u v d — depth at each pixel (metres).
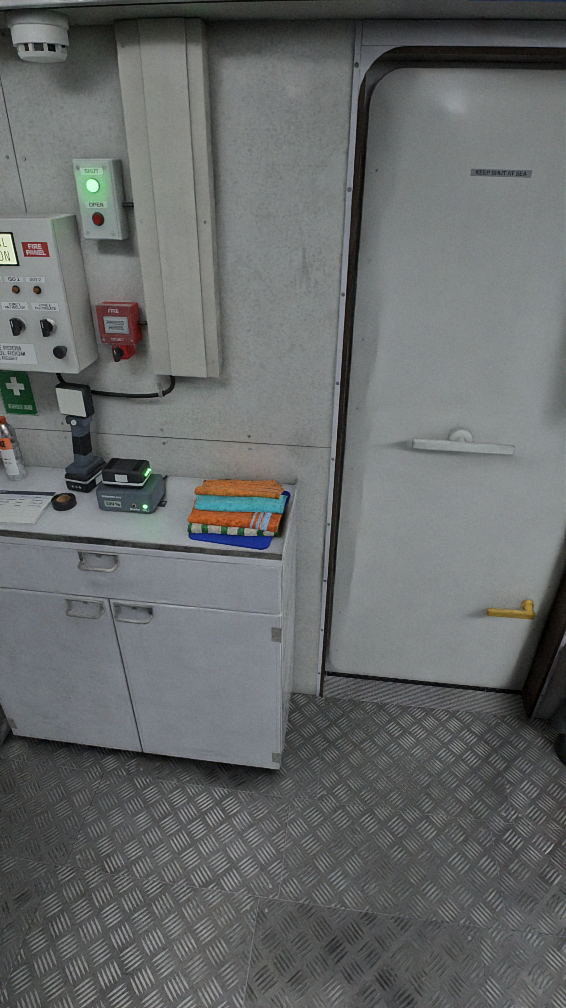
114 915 1.482
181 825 1.691
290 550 1.524
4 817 1.701
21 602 1.513
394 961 1.400
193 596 1.417
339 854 1.624
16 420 1.622
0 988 1.339
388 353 1.477
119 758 1.878
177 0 0.902
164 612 1.462
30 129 1.211
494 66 1.135
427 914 1.491
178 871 1.580
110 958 1.399
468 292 1.370
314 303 1.339
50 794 1.767
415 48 1.051
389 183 1.266
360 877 1.571
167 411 1.545
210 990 1.346
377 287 1.391
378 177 1.262
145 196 1.211
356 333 1.459
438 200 1.271
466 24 1.020
